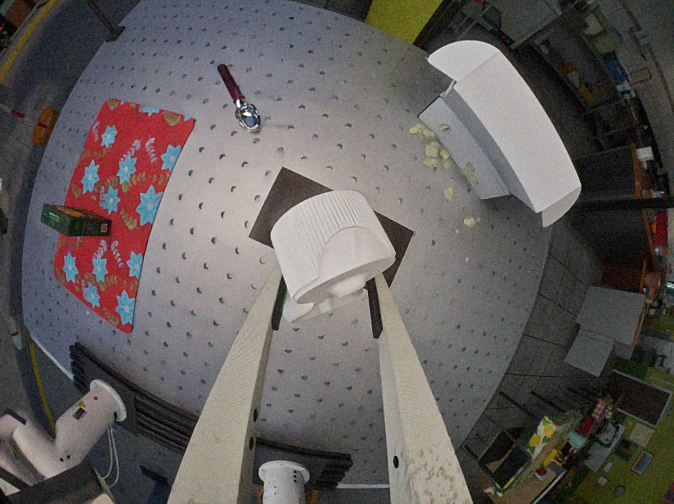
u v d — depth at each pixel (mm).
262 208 403
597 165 1225
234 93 373
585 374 2186
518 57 1634
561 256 1766
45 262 296
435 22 539
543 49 1391
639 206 249
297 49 414
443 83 481
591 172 1294
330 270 57
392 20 583
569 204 274
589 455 1744
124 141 346
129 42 312
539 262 562
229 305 415
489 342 533
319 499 1402
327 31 423
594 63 1214
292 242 61
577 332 1956
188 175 389
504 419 1749
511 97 227
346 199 64
